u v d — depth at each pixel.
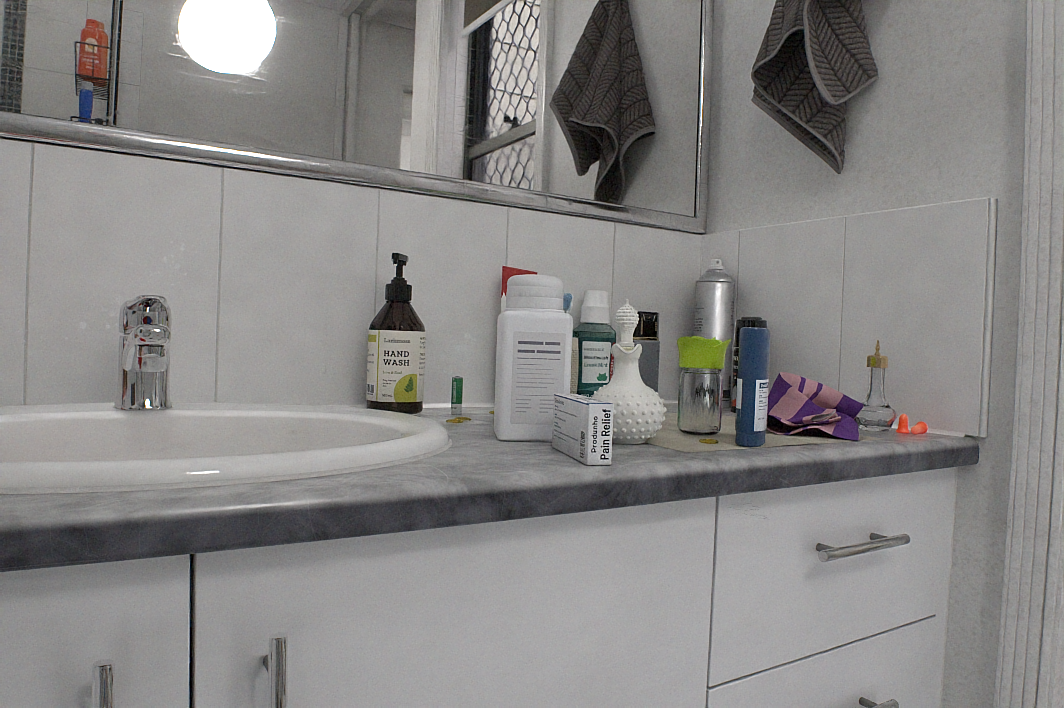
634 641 0.654
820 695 0.799
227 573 0.471
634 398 0.732
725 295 1.215
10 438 0.651
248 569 0.478
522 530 0.588
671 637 0.677
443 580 0.553
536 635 0.598
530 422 0.739
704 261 1.320
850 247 1.066
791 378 0.936
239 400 0.919
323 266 0.969
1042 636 0.835
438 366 1.061
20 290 0.792
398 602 0.534
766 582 0.744
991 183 0.904
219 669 0.470
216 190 0.896
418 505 0.513
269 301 0.934
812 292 1.121
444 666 0.555
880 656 0.857
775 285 1.182
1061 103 0.825
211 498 0.448
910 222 0.987
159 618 0.450
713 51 1.321
